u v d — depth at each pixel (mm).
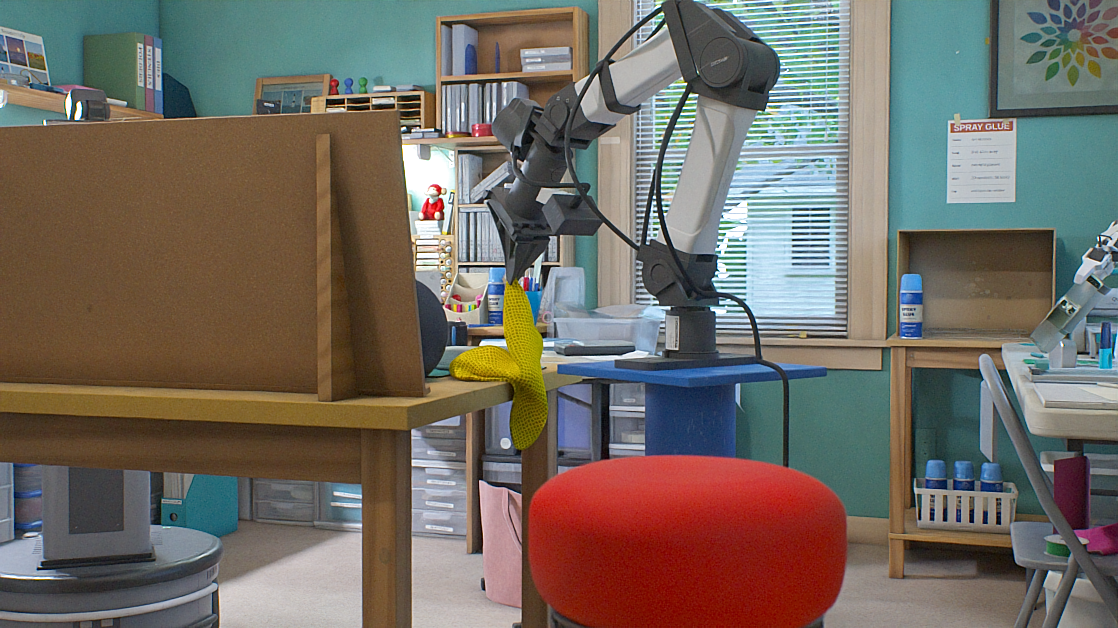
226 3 5046
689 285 1469
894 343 3757
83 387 1577
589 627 349
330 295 1400
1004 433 4136
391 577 1411
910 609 3449
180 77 5128
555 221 1589
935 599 3554
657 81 1527
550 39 4597
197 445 1503
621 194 4522
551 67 4454
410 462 1442
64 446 1567
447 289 4618
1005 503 3771
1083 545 2126
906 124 4205
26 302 1603
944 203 4174
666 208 4500
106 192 1522
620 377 1446
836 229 4315
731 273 4428
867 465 4283
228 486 4428
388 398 1443
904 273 4036
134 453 1533
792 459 4366
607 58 1554
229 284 1498
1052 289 3880
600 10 4517
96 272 1556
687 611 329
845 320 4348
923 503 3841
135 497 2897
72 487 2848
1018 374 2504
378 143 1390
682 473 361
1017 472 4127
